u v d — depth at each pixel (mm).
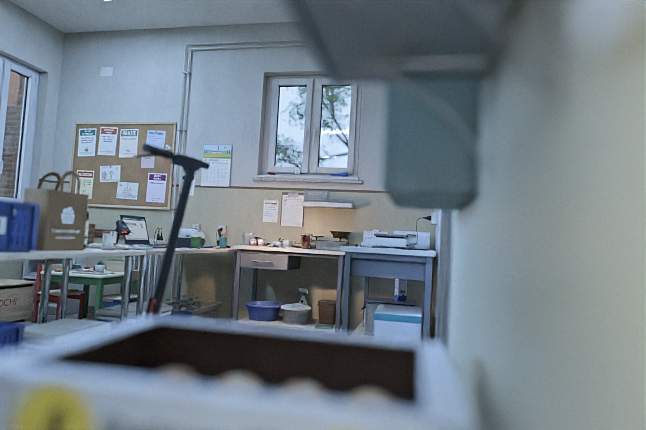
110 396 512
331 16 630
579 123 316
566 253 332
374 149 4206
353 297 4150
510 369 515
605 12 233
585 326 288
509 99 592
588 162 295
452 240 1588
